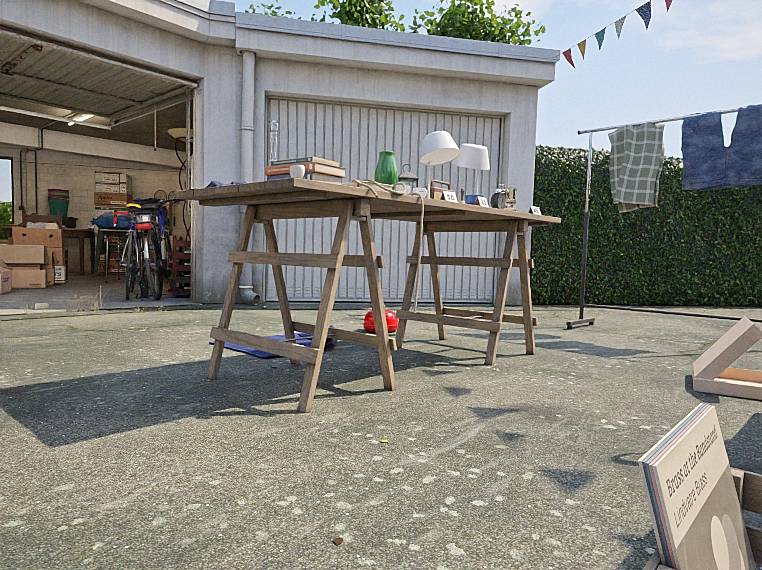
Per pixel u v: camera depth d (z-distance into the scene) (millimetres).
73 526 1007
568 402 1950
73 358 2466
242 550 938
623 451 1473
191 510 1074
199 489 1167
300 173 1606
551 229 5788
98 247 8681
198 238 5057
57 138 8401
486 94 5477
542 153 5755
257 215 2227
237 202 1930
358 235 5460
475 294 5771
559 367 2565
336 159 5362
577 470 1331
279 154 5244
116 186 9449
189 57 4792
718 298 6346
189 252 5547
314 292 5404
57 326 3404
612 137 3831
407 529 1022
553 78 5395
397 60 5053
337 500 1132
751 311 5848
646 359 2843
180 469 1269
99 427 1548
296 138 5280
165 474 1240
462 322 2701
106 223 7351
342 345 2990
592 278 5953
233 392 1954
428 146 2504
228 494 1147
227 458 1341
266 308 4807
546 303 5908
